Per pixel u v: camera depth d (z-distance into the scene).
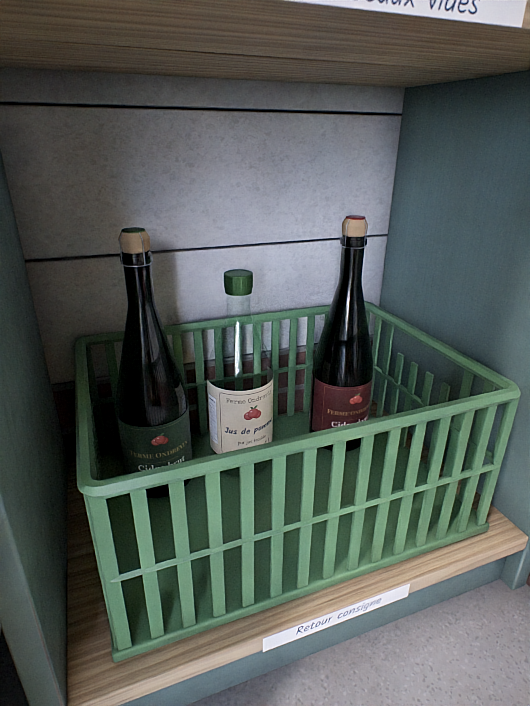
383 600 0.494
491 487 0.535
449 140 0.586
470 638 0.543
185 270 0.643
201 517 0.566
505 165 0.516
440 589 0.570
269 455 0.387
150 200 0.590
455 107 0.570
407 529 0.552
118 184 0.569
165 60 0.427
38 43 0.352
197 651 0.432
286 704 0.478
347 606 0.477
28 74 0.495
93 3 0.246
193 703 0.478
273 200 0.648
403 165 0.675
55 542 0.465
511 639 0.542
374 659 0.520
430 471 0.484
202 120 0.575
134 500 0.360
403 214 0.691
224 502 0.589
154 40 0.341
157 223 0.604
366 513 0.575
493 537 0.558
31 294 0.575
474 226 0.569
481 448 0.498
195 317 0.676
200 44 0.355
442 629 0.552
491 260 0.552
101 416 0.649
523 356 0.530
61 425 0.666
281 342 0.748
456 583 0.578
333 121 0.635
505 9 0.281
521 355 0.532
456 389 0.640
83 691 0.400
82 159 0.545
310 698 0.483
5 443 0.321
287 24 0.288
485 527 0.560
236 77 0.549
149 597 0.407
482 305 0.575
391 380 0.699
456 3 0.268
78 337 0.626
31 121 0.512
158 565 0.395
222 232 0.640
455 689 0.492
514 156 0.503
